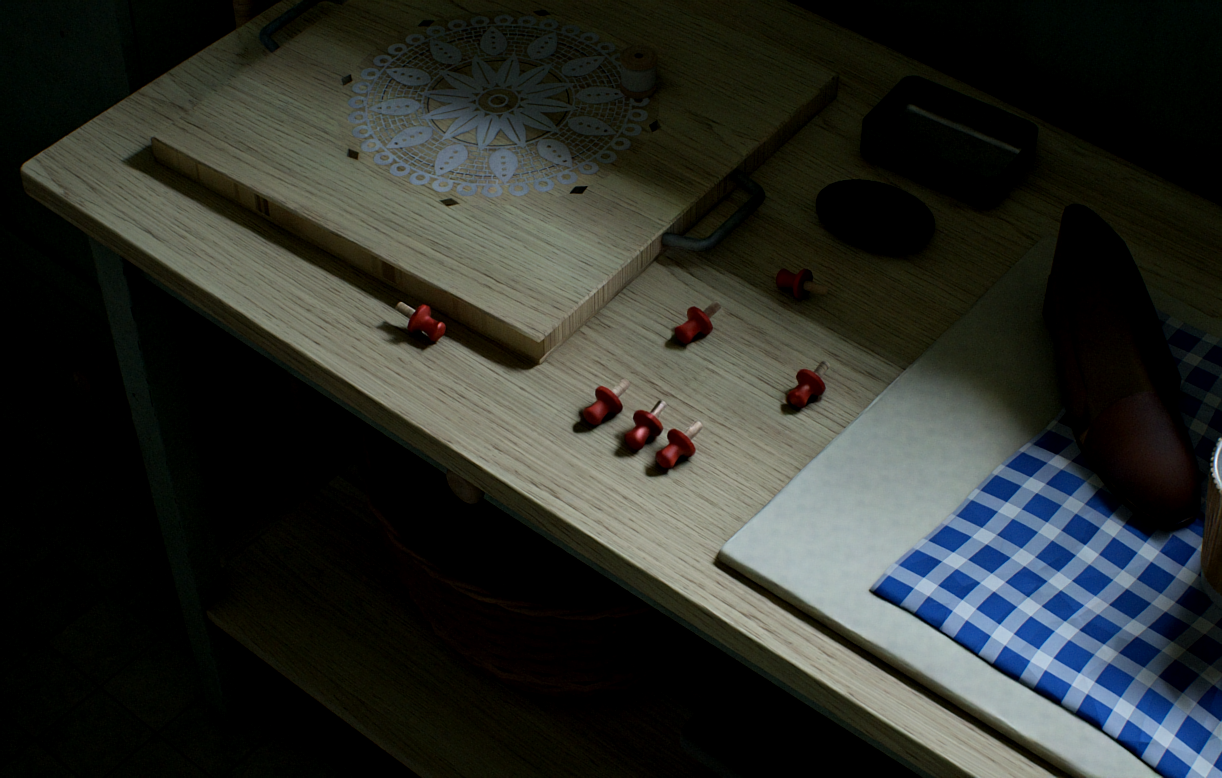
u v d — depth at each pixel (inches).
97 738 90.68
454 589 76.17
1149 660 53.78
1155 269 65.42
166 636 94.81
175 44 81.06
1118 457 57.35
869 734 53.87
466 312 63.02
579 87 70.29
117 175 68.69
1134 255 65.89
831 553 56.57
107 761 89.82
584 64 71.10
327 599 85.31
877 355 62.61
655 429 59.71
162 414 76.57
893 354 62.64
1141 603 55.14
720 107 69.52
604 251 64.36
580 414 60.86
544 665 78.71
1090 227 60.86
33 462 102.50
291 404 98.76
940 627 54.64
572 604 82.68
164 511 80.97
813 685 54.31
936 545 56.64
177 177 68.59
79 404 105.37
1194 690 53.06
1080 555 56.35
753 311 63.96
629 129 68.66
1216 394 60.76
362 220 65.41
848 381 61.83
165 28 80.18
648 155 67.70
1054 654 53.96
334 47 71.99
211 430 94.69
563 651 77.35
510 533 85.48
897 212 65.15
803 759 73.86
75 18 80.64
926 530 57.11
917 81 70.25
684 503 58.41
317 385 67.45
